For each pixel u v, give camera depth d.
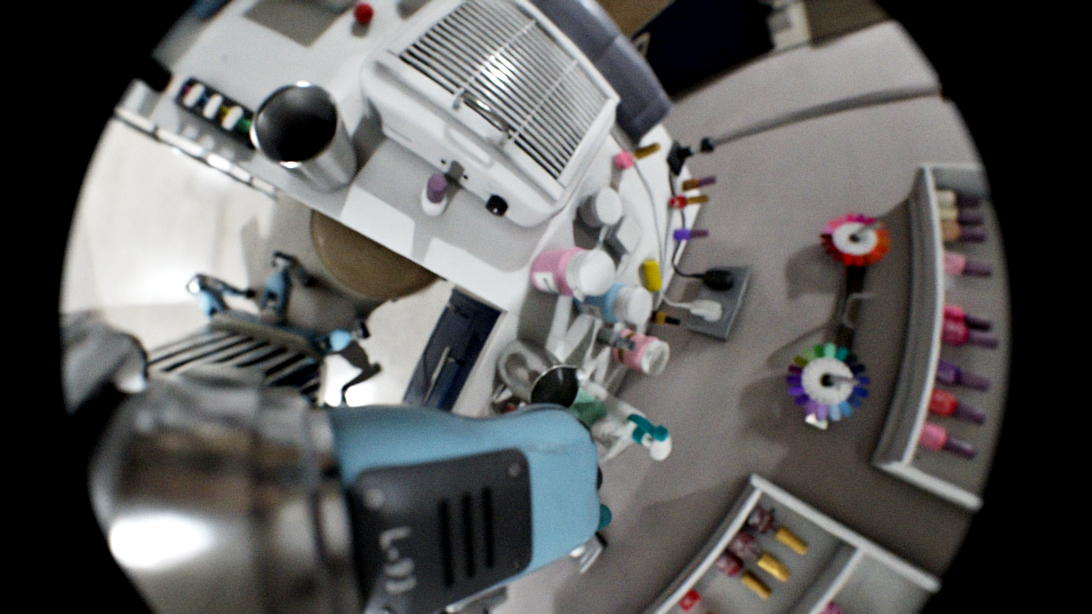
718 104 0.553
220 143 0.108
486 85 0.166
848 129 0.221
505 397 0.356
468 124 0.171
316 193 0.178
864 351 0.184
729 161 0.467
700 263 0.458
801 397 0.223
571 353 0.399
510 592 0.449
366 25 0.135
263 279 0.604
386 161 0.203
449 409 0.387
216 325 0.381
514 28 0.156
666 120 0.767
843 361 0.193
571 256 0.251
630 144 0.349
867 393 0.159
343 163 0.156
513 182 0.213
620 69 0.238
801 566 0.143
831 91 0.243
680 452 0.349
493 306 1.091
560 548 0.054
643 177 0.375
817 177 0.279
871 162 0.189
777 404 0.262
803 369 0.232
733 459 0.281
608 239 0.362
